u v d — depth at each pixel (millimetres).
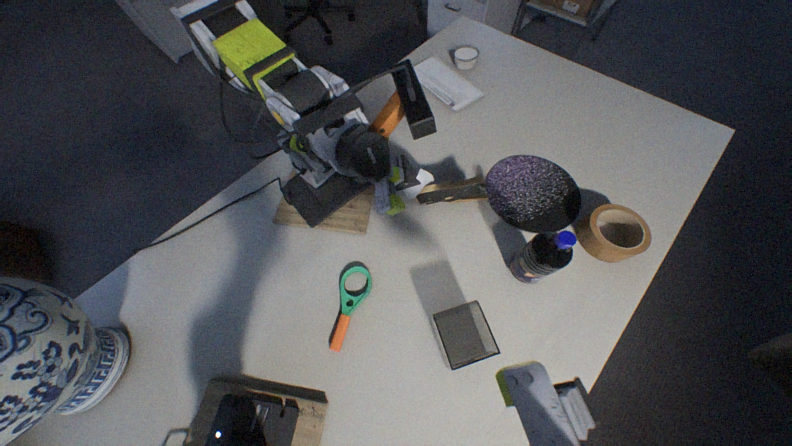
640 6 2114
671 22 2002
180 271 560
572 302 488
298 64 348
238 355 481
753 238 1251
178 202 1532
